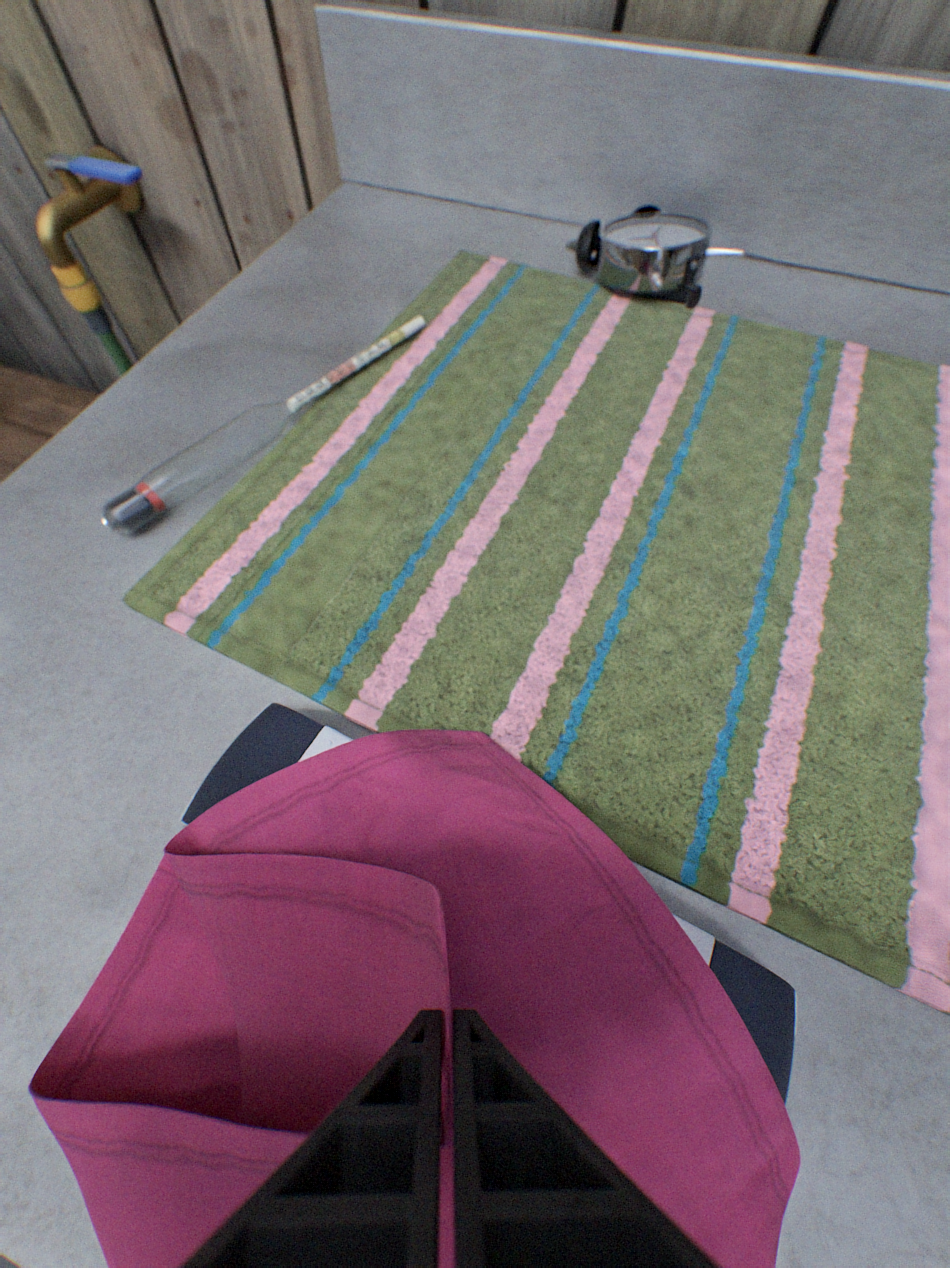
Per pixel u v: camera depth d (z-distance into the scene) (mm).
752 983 143
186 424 309
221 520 267
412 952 113
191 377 330
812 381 323
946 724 215
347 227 424
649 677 225
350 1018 130
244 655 230
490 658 229
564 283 377
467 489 278
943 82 305
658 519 268
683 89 344
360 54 390
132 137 536
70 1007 171
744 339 344
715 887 185
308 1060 139
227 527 265
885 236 365
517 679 224
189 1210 111
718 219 391
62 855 194
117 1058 162
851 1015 171
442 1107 95
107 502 279
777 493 277
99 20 464
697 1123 126
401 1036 90
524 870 151
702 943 145
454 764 175
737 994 140
